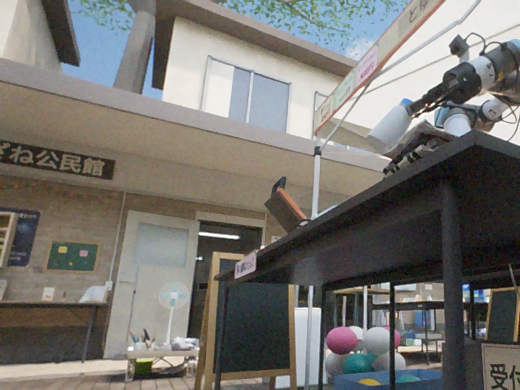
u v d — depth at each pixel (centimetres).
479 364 154.6
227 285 176.6
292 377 206.4
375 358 251.5
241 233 909.4
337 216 71.9
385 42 202.2
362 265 136.1
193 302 915.5
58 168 513.2
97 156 542.3
